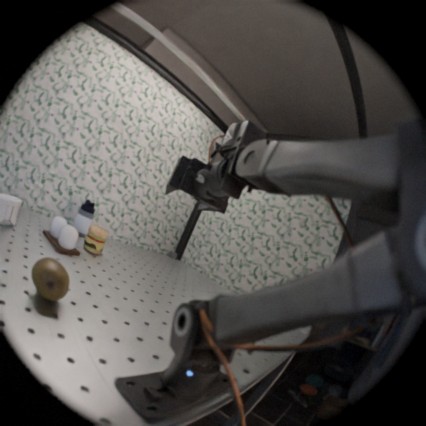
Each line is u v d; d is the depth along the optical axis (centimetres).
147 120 96.5
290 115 197.5
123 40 66.2
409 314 95.8
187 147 119.2
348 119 152.6
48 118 61.2
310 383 157.6
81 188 82.9
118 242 102.2
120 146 91.1
